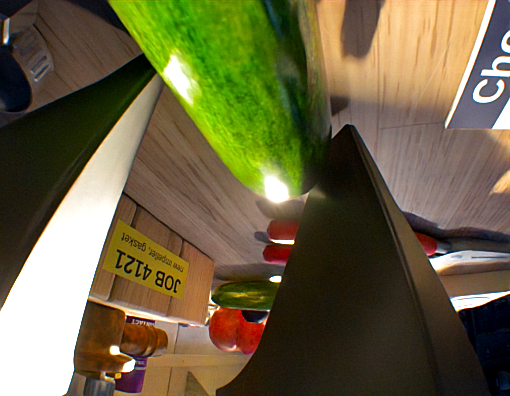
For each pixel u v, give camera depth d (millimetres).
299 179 59
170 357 726
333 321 58
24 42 54
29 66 57
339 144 76
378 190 59
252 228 155
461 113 67
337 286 60
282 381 66
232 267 233
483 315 2776
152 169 112
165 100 79
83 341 119
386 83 65
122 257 124
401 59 59
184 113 83
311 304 66
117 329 143
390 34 54
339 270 61
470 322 2830
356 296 54
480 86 58
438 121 73
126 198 133
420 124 76
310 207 80
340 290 59
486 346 2562
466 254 142
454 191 103
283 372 67
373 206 57
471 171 91
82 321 123
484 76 55
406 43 55
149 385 648
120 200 128
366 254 55
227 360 1067
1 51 62
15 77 71
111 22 57
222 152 54
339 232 65
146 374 648
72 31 58
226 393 92
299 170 56
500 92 57
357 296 54
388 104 71
